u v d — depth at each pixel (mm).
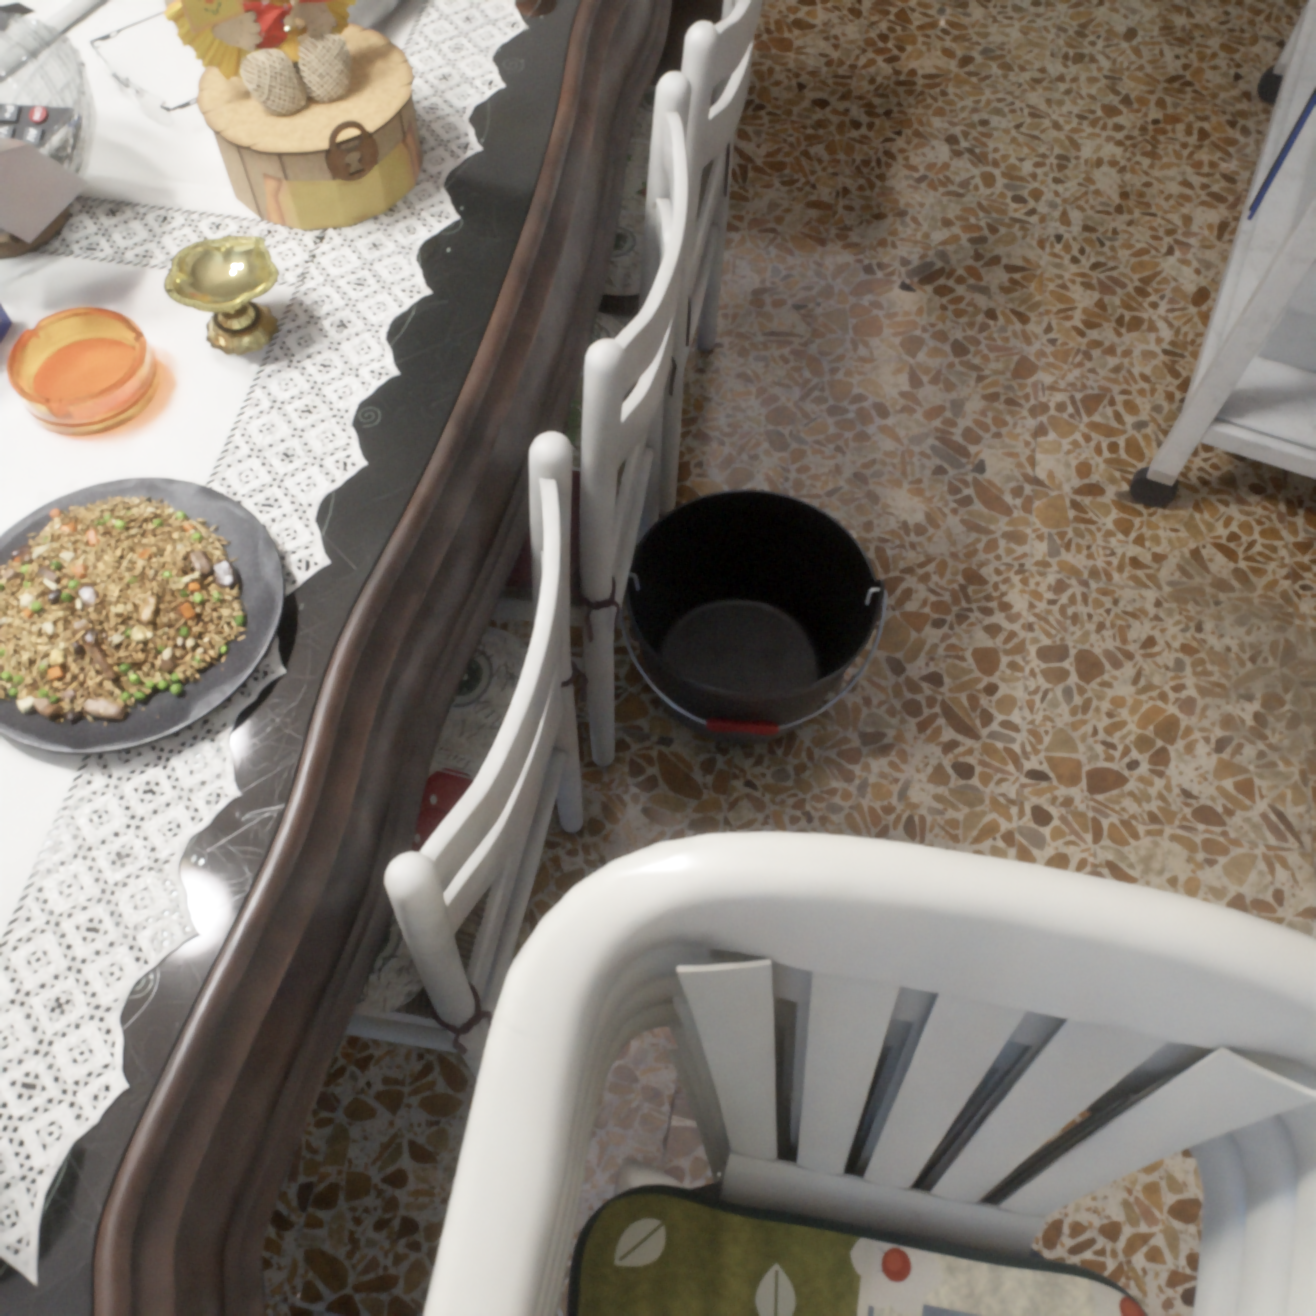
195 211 1119
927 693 1777
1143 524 1933
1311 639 1828
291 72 1039
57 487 958
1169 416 2046
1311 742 1742
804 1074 766
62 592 872
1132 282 2204
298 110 1055
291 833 813
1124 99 2466
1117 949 585
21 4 1269
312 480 962
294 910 810
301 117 1053
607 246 1267
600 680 1479
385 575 918
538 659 899
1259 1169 721
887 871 594
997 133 2410
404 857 780
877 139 2398
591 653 1424
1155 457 1887
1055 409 2052
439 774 1166
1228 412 1763
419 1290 1385
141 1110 727
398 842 934
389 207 1118
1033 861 1649
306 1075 847
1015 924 589
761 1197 858
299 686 871
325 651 886
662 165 1250
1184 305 2176
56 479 962
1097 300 2181
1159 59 2532
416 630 968
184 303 972
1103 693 1779
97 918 784
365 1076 1502
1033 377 2087
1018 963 609
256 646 867
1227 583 1878
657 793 1695
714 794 1695
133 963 769
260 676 873
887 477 1976
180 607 863
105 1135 719
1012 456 2000
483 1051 1219
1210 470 1988
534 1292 622
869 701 1770
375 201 1102
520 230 1110
